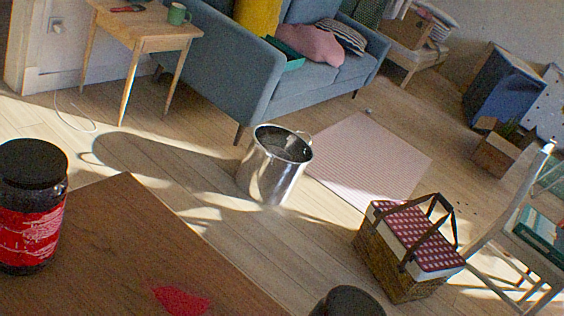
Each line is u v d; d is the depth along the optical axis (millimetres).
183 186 1982
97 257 476
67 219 500
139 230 535
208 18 2231
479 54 6166
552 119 5466
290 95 2490
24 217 366
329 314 367
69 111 2070
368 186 2691
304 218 2165
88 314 417
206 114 2596
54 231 405
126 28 1869
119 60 2433
